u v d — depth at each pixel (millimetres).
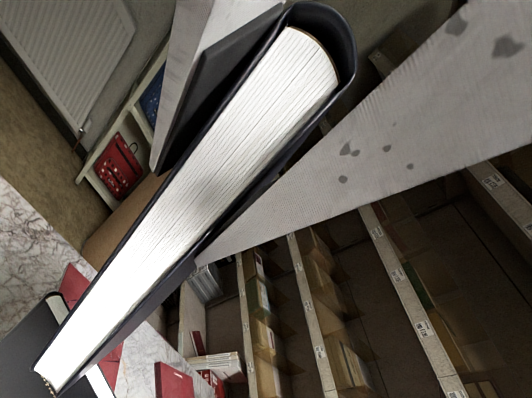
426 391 903
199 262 83
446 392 678
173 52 54
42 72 1541
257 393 1055
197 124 67
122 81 1568
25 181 1505
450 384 676
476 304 893
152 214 74
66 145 1877
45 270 455
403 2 1174
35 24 1378
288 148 56
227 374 1284
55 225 1619
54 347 109
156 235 76
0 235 400
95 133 1825
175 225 72
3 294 384
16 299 399
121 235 1454
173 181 68
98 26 1345
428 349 734
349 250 1285
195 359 1387
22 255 424
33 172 1569
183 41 50
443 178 1106
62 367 112
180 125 64
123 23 1321
